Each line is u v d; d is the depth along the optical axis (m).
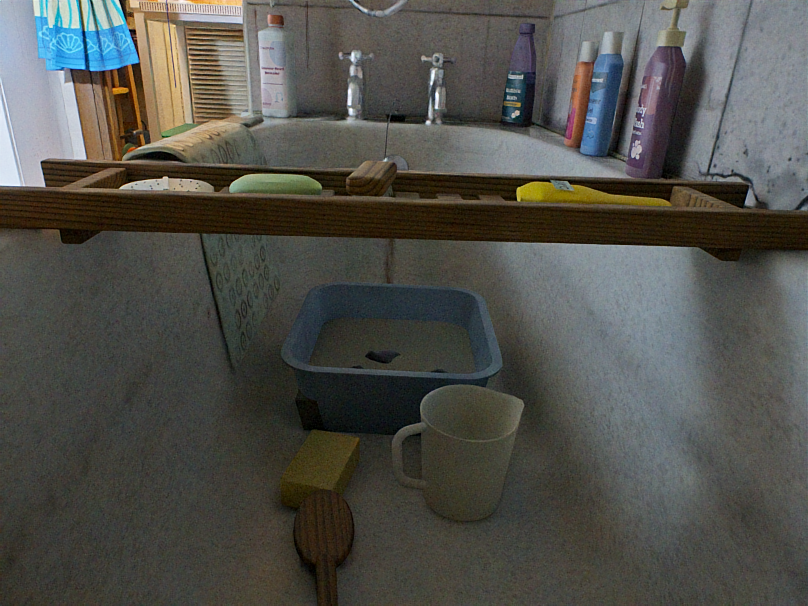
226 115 3.955
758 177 0.564
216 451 0.734
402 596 0.594
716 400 0.487
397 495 0.732
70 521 0.433
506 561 0.642
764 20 0.561
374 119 1.308
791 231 0.444
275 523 0.680
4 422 0.368
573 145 0.978
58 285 0.435
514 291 1.118
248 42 1.279
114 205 0.414
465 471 0.654
